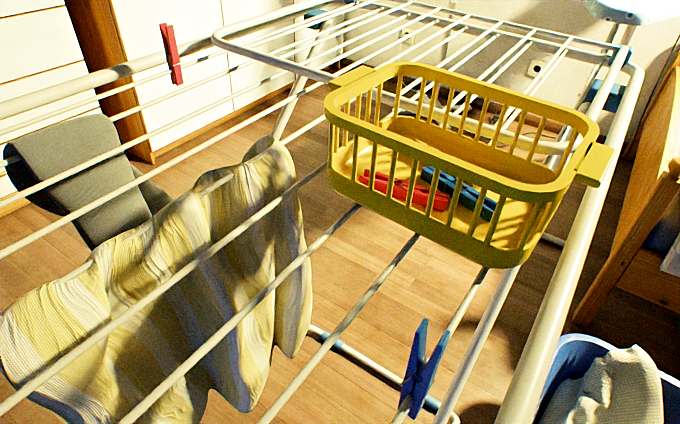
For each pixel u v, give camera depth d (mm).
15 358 241
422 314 1372
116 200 432
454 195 276
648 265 1143
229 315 396
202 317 407
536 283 1495
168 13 1683
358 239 1624
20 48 1447
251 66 2174
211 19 1862
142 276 318
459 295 1439
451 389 583
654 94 2004
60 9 1500
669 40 1875
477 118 2426
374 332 1312
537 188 245
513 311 1397
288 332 522
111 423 323
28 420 1067
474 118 2424
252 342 468
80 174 400
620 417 995
